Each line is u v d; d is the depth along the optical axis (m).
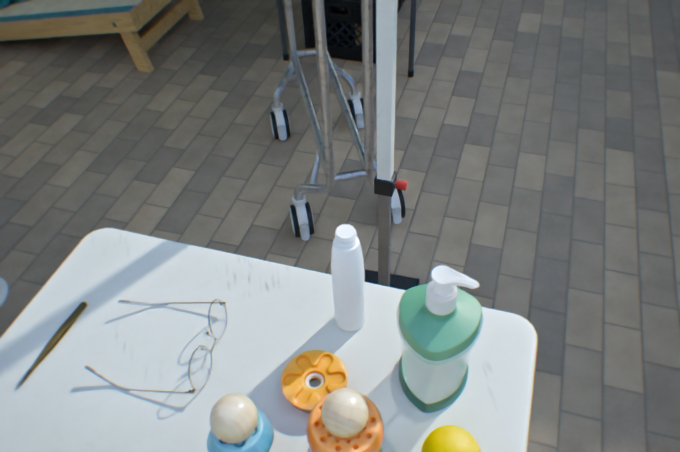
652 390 1.522
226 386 0.736
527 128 2.304
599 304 1.714
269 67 2.670
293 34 2.167
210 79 2.614
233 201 2.061
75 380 0.748
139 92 2.557
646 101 2.406
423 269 1.824
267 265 0.872
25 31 2.655
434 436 0.629
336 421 0.576
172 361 0.764
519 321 0.791
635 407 1.491
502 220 1.961
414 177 2.122
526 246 1.878
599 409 1.490
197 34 2.902
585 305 1.713
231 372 0.750
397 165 2.171
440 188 2.078
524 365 0.745
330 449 0.592
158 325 0.803
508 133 2.285
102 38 2.901
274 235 1.942
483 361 0.751
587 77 2.541
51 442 0.692
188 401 0.724
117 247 0.906
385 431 0.690
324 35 1.406
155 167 2.202
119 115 2.442
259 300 0.828
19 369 0.762
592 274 1.792
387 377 0.739
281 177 2.143
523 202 2.017
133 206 2.058
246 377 0.744
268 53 2.756
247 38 2.860
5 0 2.835
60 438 0.695
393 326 0.791
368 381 0.736
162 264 0.879
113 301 0.834
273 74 2.628
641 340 1.627
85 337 0.793
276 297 0.831
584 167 2.134
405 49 2.747
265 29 2.918
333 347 0.771
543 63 2.629
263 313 0.812
